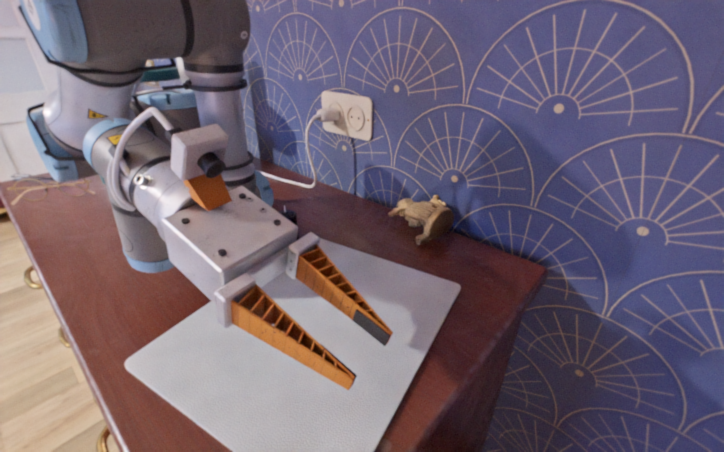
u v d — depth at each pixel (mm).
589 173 455
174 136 242
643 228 436
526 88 470
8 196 716
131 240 369
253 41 829
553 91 450
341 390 327
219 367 348
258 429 294
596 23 398
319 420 301
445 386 336
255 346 372
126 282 473
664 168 402
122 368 351
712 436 466
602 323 511
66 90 348
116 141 319
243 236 271
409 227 615
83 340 383
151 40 303
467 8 484
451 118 558
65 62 306
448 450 474
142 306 431
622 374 518
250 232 276
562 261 519
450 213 563
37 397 1388
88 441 1240
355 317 268
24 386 1430
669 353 466
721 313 414
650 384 496
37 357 1558
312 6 669
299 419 302
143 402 319
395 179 682
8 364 1524
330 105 720
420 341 380
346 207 684
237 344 374
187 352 364
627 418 536
